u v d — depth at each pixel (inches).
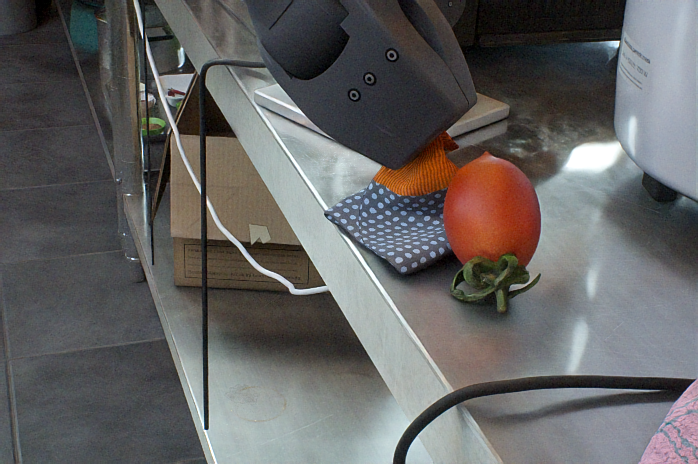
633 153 27.30
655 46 25.47
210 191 63.37
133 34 73.03
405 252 23.92
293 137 30.65
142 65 100.50
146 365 73.14
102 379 71.47
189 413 68.78
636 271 24.80
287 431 55.53
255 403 57.47
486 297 23.39
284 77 24.33
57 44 131.04
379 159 24.40
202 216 39.28
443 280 23.94
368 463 53.65
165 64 101.48
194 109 70.83
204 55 39.12
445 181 24.73
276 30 23.68
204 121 37.48
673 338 22.35
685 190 25.88
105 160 102.09
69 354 73.78
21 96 115.34
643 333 22.45
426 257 24.04
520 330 22.29
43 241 87.56
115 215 92.28
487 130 31.94
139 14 55.09
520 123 32.58
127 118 75.74
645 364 21.44
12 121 109.17
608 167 30.01
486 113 31.94
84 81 99.61
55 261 84.82
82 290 81.22
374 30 22.58
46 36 133.49
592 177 29.34
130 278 82.65
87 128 108.65
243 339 62.80
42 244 87.11
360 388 59.18
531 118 33.00
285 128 31.21
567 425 19.55
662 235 26.49
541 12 36.76
